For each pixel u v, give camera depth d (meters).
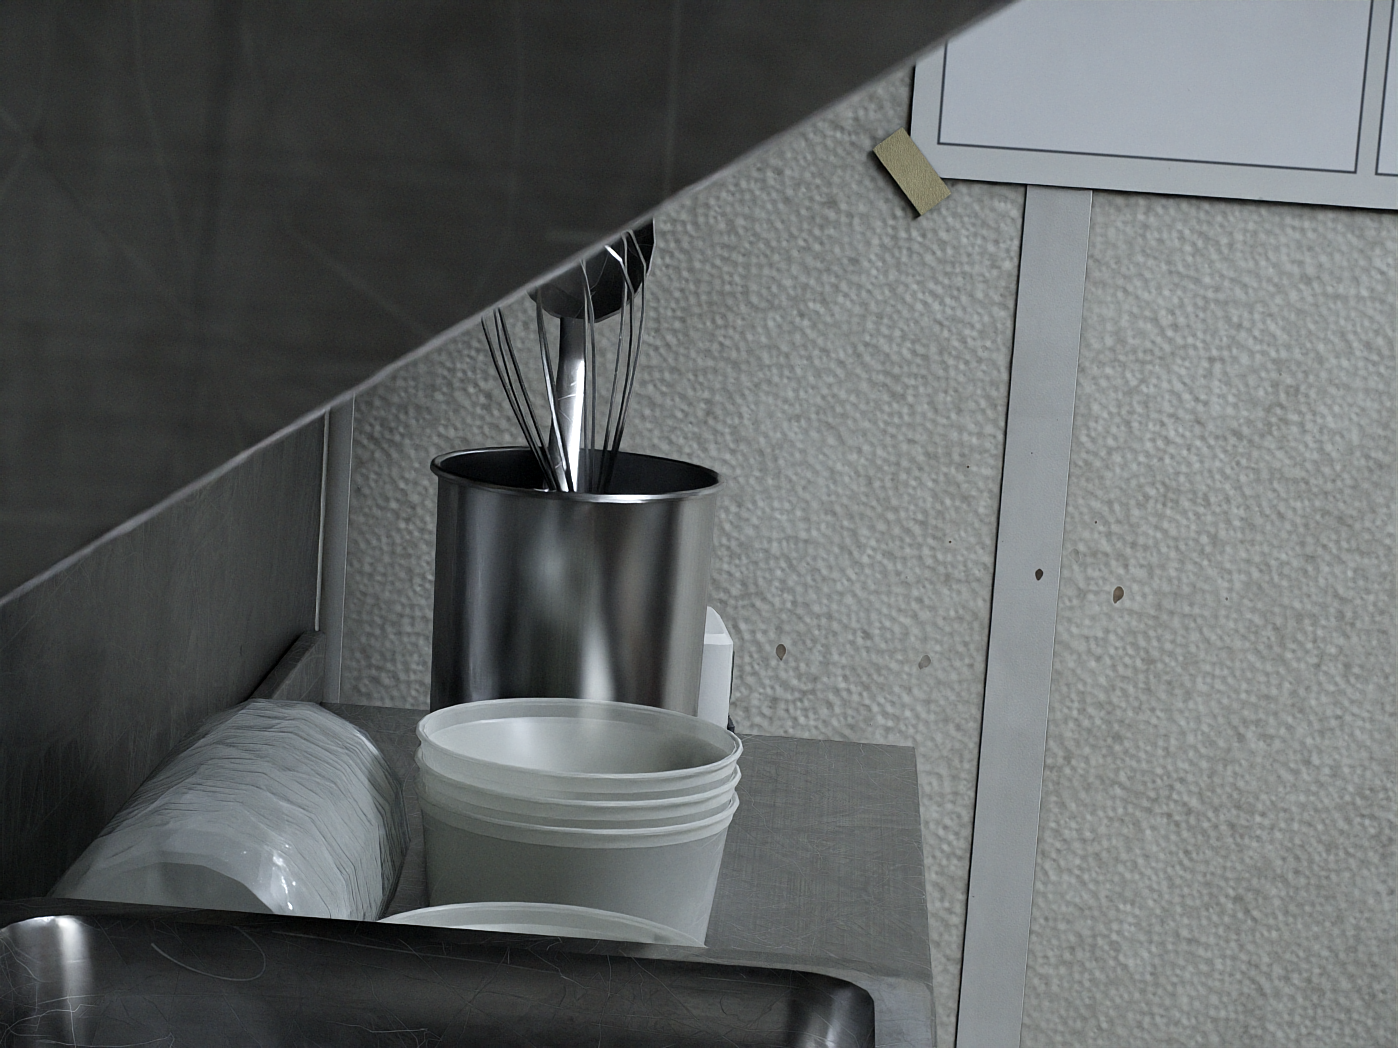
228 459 0.176
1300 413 1.665
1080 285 1.658
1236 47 1.634
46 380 0.176
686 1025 0.925
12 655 1.047
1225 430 1.667
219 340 0.175
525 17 0.171
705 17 0.171
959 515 1.680
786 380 1.673
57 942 0.927
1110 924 1.710
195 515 1.339
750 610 1.692
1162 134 1.642
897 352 1.668
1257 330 1.659
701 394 1.676
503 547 1.338
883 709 1.698
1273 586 1.679
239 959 0.928
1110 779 1.698
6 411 0.176
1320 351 1.659
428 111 0.172
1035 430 1.670
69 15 0.172
